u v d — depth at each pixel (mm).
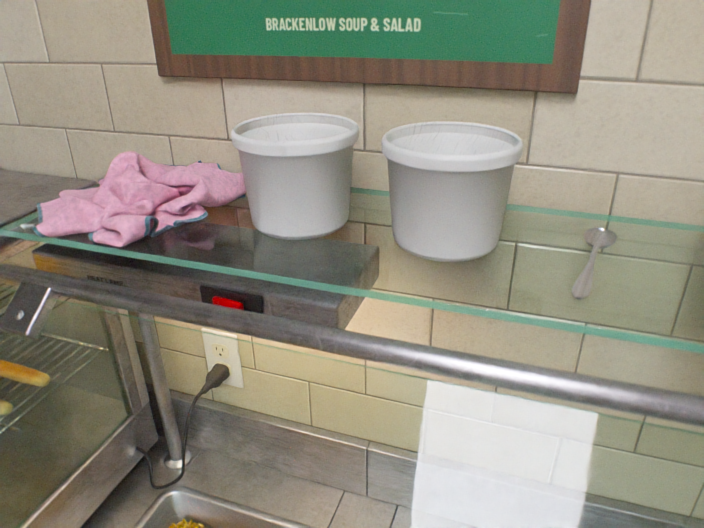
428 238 500
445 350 434
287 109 716
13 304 553
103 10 744
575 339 719
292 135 615
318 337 459
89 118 835
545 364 752
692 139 570
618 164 607
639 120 580
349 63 645
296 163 513
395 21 605
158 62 732
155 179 640
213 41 690
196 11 680
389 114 673
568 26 550
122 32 749
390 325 812
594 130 600
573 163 624
